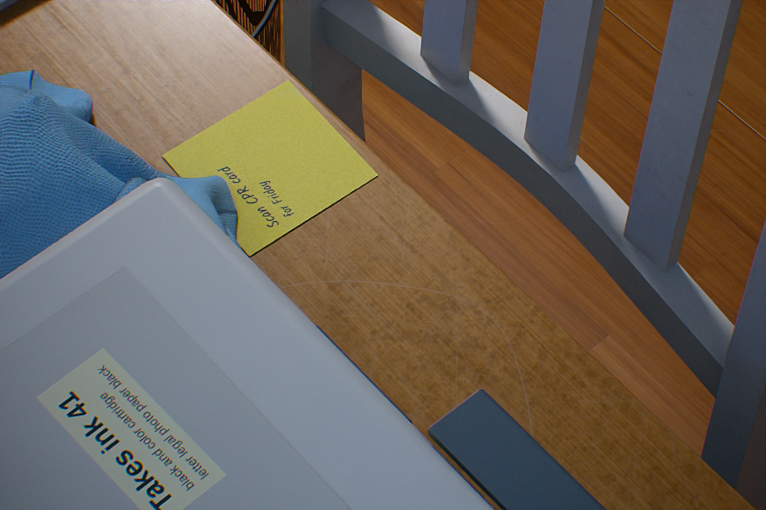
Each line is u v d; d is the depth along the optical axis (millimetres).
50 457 724
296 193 1017
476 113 1262
